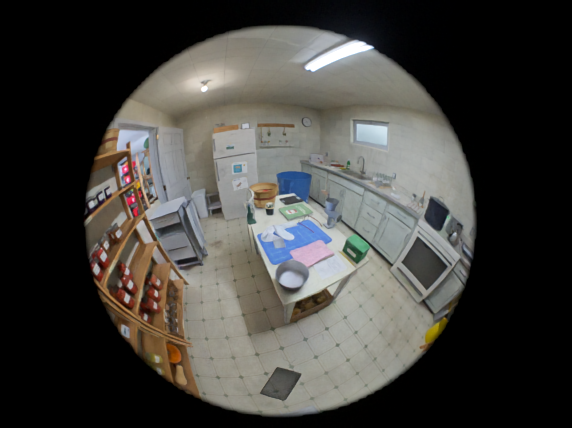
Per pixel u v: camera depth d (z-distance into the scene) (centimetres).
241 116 207.9
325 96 148.3
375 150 164.8
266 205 112.9
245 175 213.7
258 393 28.6
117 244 32.6
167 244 116.0
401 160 122.9
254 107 204.6
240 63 50.7
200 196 230.4
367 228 171.9
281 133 259.2
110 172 26.9
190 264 142.7
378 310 89.9
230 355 63.2
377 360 38.2
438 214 54.3
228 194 219.1
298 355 67.5
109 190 23.3
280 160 294.7
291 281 62.1
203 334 76.2
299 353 69.3
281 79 99.3
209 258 166.7
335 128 232.4
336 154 262.8
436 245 57.4
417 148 84.7
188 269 145.3
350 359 52.3
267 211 113.9
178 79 36.6
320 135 288.9
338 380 34.5
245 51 31.8
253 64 57.0
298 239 88.8
